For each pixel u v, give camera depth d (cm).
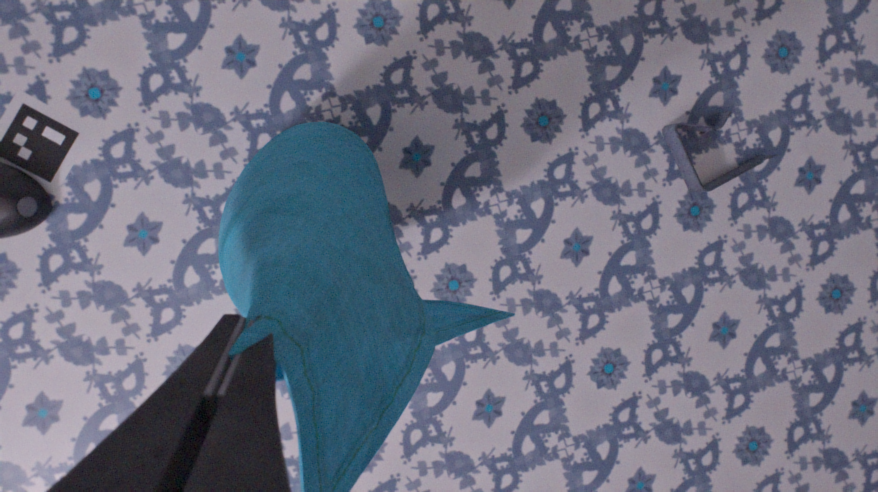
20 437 48.2
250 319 12.8
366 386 18.0
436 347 52.1
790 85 54.7
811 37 54.6
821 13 54.6
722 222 54.7
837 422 57.6
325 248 18.7
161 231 48.5
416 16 49.9
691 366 55.3
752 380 56.2
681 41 53.1
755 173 54.8
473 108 51.1
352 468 17.0
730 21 53.5
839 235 56.3
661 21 52.7
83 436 48.8
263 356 11.5
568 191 52.7
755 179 54.9
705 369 55.5
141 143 47.8
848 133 55.7
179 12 47.5
